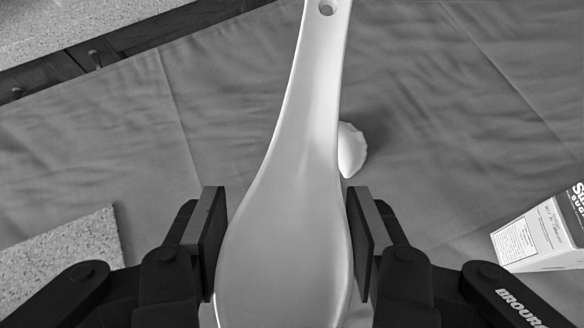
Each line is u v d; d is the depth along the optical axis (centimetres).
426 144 40.5
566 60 42.9
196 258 10.0
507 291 8.2
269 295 12.4
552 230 25.9
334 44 13.5
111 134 46.0
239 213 12.4
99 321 8.6
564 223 24.6
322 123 13.6
